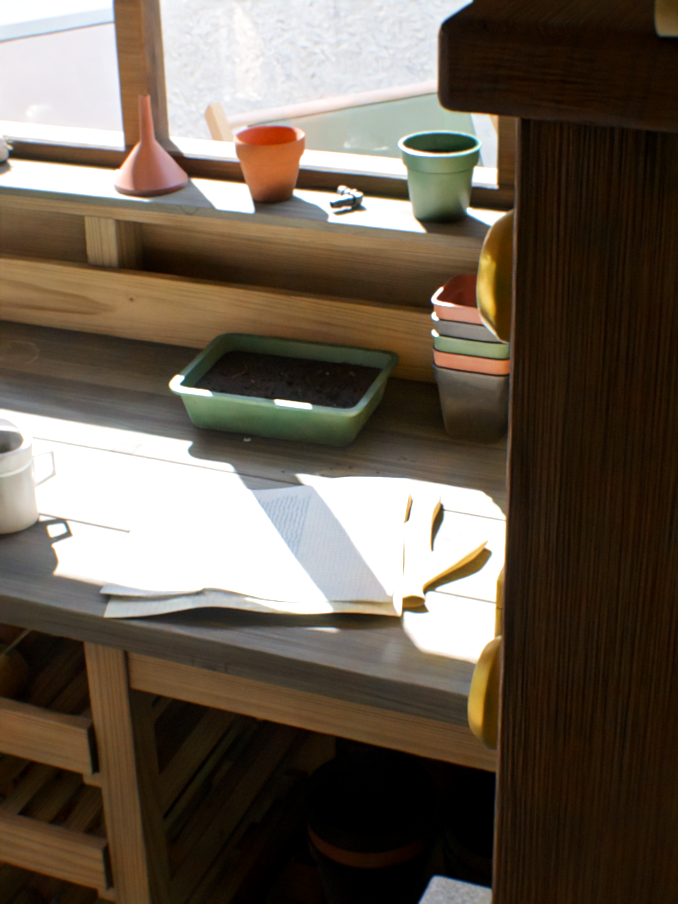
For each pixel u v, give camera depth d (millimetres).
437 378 1766
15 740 1655
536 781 329
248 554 1588
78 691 1746
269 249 2032
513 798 333
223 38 3866
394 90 2888
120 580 1550
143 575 1559
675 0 228
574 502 296
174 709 1977
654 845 325
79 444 1811
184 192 1918
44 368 1994
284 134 1895
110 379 1961
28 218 2151
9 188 1962
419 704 1400
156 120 1991
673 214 264
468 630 1465
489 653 448
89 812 1809
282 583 1532
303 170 1920
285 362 1902
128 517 1662
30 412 1885
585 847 332
